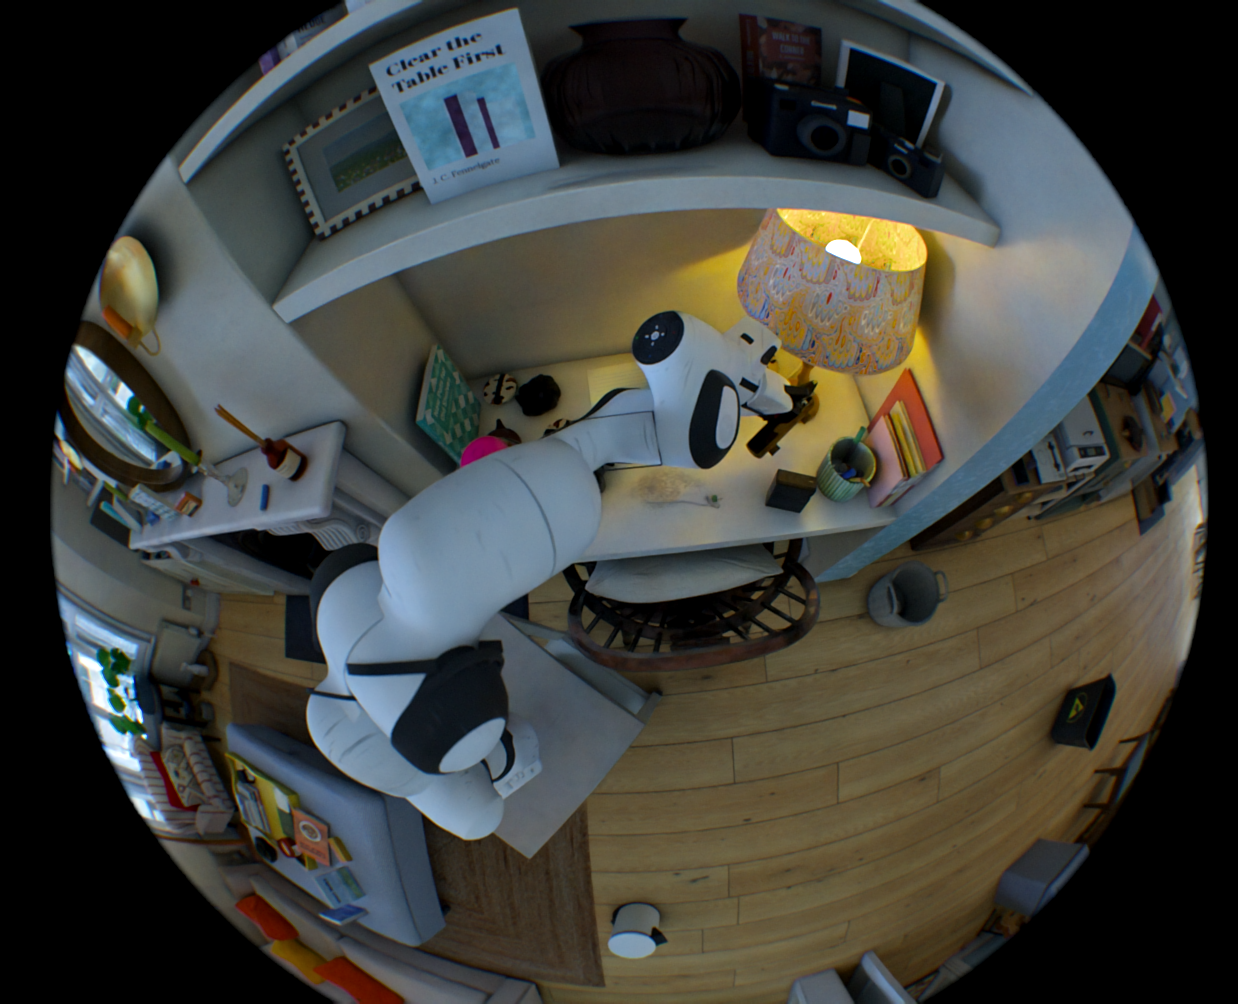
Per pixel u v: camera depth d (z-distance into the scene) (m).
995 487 0.970
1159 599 0.939
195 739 1.194
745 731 1.417
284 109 0.209
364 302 0.607
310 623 1.720
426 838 1.328
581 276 0.798
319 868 0.851
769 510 0.870
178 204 0.122
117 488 0.552
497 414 1.021
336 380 0.553
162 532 0.653
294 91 0.167
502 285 0.793
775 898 1.116
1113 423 0.797
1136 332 0.378
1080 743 0.773
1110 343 0.213
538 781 0.771
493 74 0.234
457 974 0.845
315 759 1.196
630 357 1.035
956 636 1.403
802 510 0.862
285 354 0.465
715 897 1.159
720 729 1.431
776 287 0.547
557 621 1.634
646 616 1.166
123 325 0.158
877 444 0.778
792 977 0.848
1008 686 1.261
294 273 0.396
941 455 0.626
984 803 1.063
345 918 0.638
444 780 0.454
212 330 0.355
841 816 1.226
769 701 1.445
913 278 0.441
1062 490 1.182
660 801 1.354
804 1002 0.574
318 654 1.661
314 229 0.391
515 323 0.905
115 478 0.478
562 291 0.832
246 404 0.536
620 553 0.877
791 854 1.196
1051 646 1.258
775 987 0.827
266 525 0.616
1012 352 0.384
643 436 0.507
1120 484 1.136
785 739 1.385
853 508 0.850
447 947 1.049
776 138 0.322
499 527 0.285
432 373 0.784
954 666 1.361
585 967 1.019
